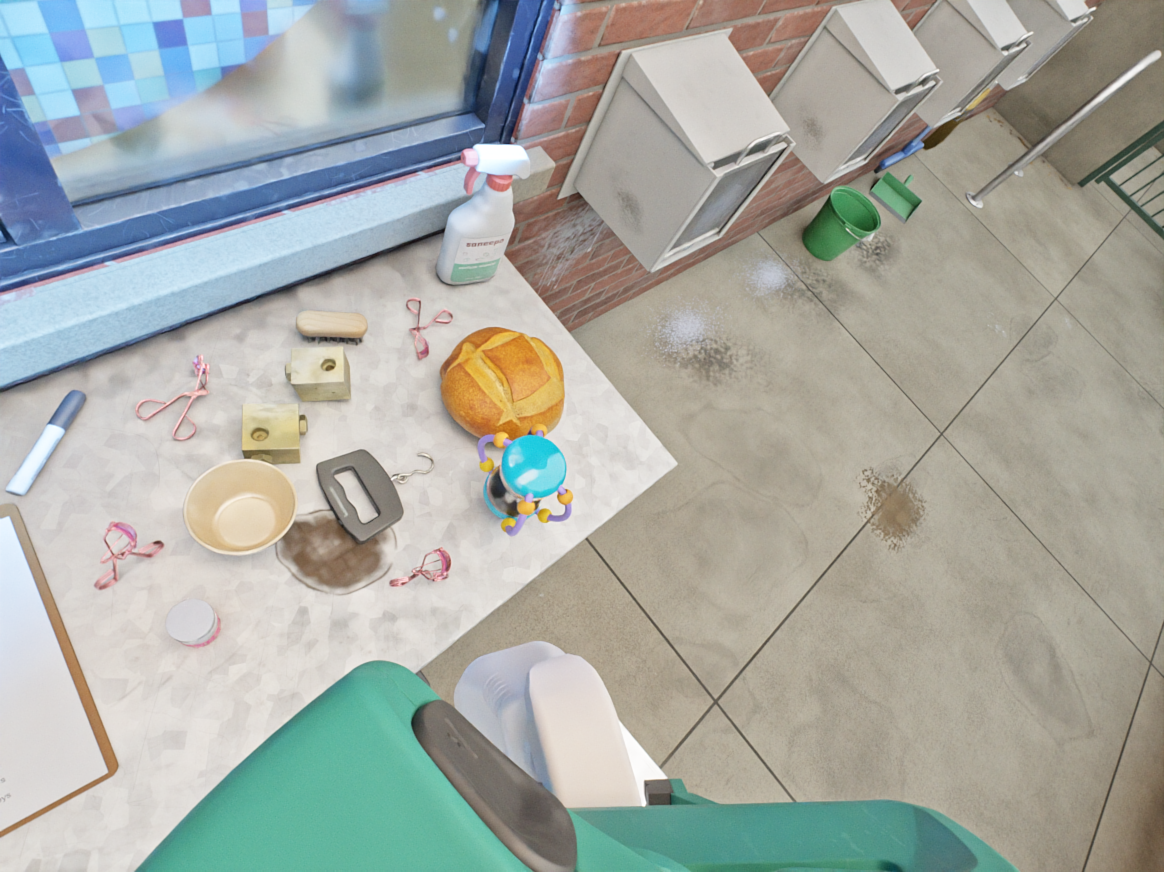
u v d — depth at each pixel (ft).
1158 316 12.646
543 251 4.761
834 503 7.360
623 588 5.945
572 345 3.430
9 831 1.864
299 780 0.272
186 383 2.617
